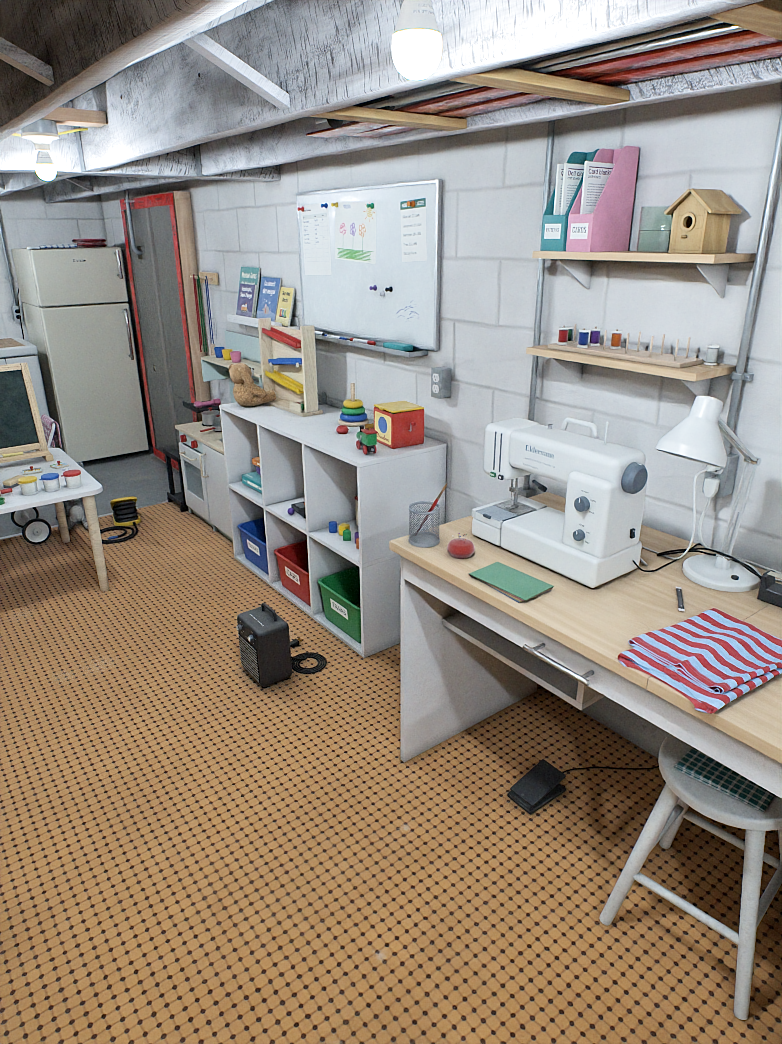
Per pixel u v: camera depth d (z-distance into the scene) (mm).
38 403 4604
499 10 969
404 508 2539
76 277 4496
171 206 3818
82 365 4677
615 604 1518
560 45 919
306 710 2354
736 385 1639
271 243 3251
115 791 2013
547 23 913
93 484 3013
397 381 2727
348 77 1258
